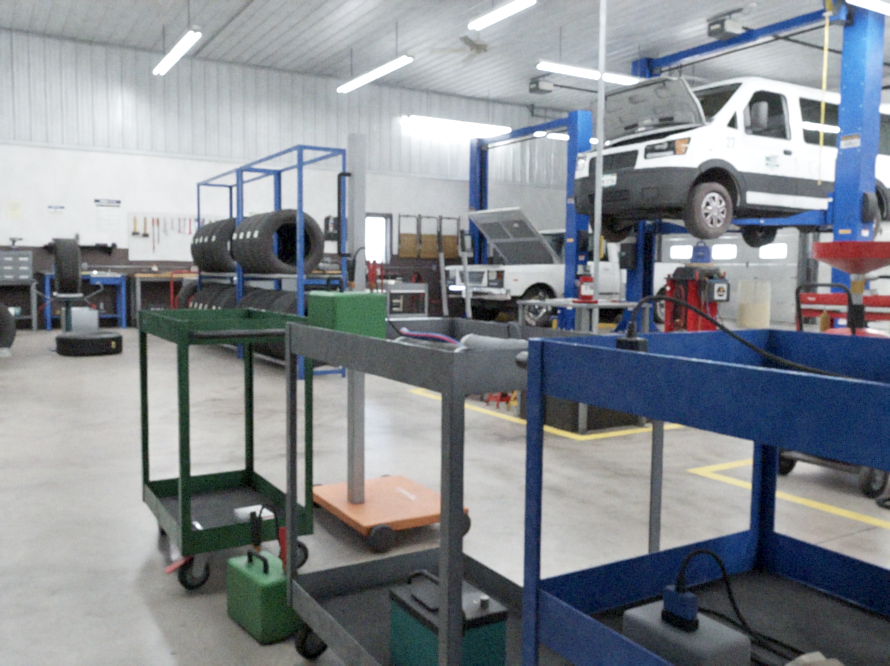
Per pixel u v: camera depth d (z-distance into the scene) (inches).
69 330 375.65
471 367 51.75
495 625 62.82
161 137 529.52
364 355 62.33
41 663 77.36
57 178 499.45
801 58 523.99
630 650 36.98
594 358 38.51
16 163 487.23
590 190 412.61
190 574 94.71
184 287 413.74
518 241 572.50
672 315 423.21
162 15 447.81
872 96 380.45
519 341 61.62
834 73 562.41
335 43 501.49
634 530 119.39
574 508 130.23
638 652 36.53
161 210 533.09
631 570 47.92
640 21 451.24
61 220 502.38
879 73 381.99
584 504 132.54
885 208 461.69
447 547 51.77
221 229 351.51
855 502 135.43
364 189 115.20
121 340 357.83
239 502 113.98
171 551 108.40
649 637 39.74
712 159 381.90
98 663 77.48
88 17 454.48
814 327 593.20
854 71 380.93
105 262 517.51
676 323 416.20
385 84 609.58
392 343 58.06
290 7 433.70
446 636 52.24
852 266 143.33
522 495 137.50
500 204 674.56
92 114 507.02
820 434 28.27
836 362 48.90
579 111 513.98
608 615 46.13
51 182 497.88
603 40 247.95
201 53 528.11
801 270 626.91
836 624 45.26
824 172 427.00
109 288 519.82
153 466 154.88
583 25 459.31
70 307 375.38
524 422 204.41
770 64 537.90
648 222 493.24
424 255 637.68
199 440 178.84
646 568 48.57
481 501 133.63
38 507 127.63
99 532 115.88
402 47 508.35
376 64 551.39
